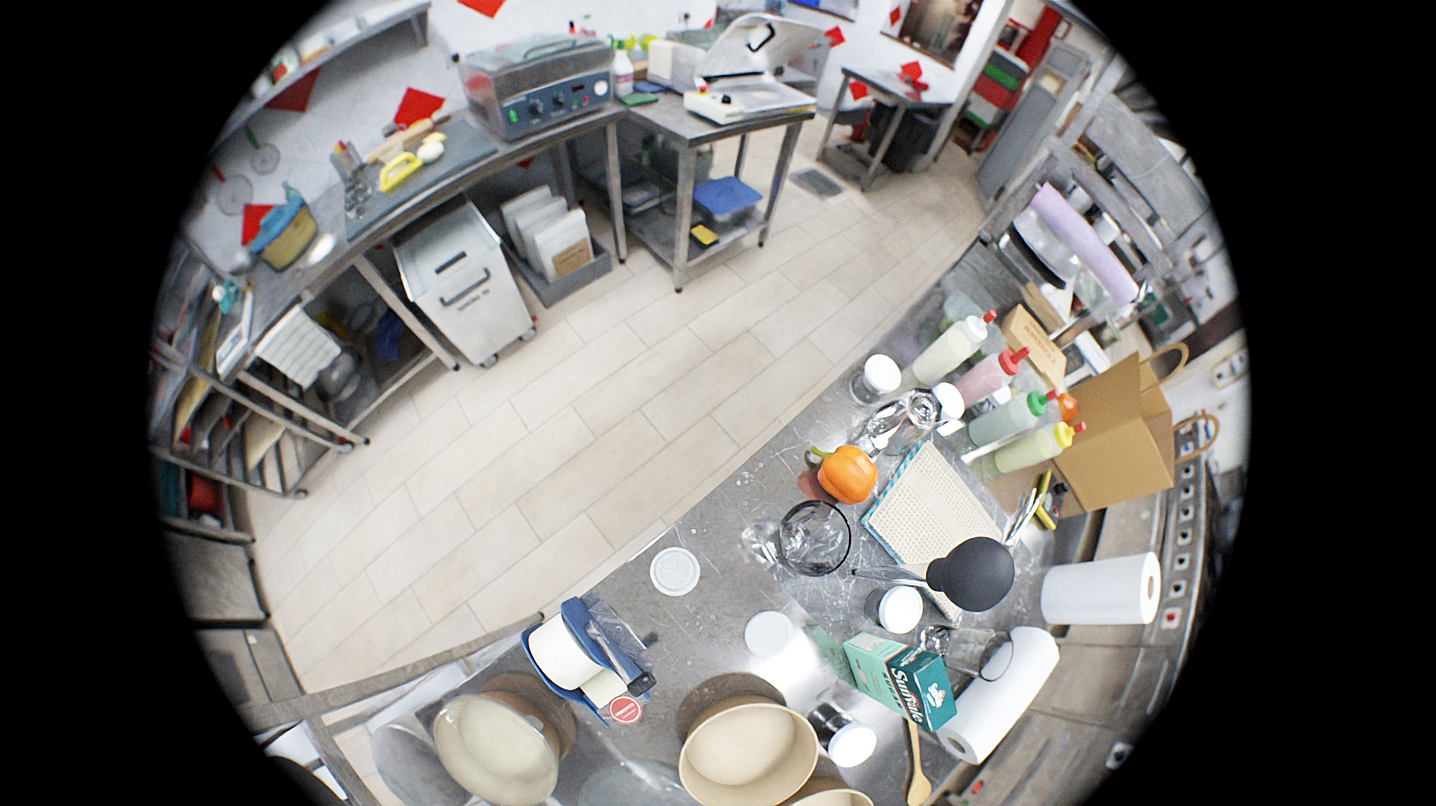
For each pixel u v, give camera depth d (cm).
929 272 200.7
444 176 77.8
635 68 106.3
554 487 132.3
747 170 222.2
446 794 31.9
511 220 147.4
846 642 42.0
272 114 39.6
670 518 132.0
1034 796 44.4
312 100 50.2
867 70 169.0
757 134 249.1
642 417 146.2
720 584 45.0
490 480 130.4
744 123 98.8
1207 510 53.0
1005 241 65.5
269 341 57.1
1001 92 221.2
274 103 37.2
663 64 99.1
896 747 35.4
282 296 60.4
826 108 277.9
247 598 71.2
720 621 43.1
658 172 182.0
